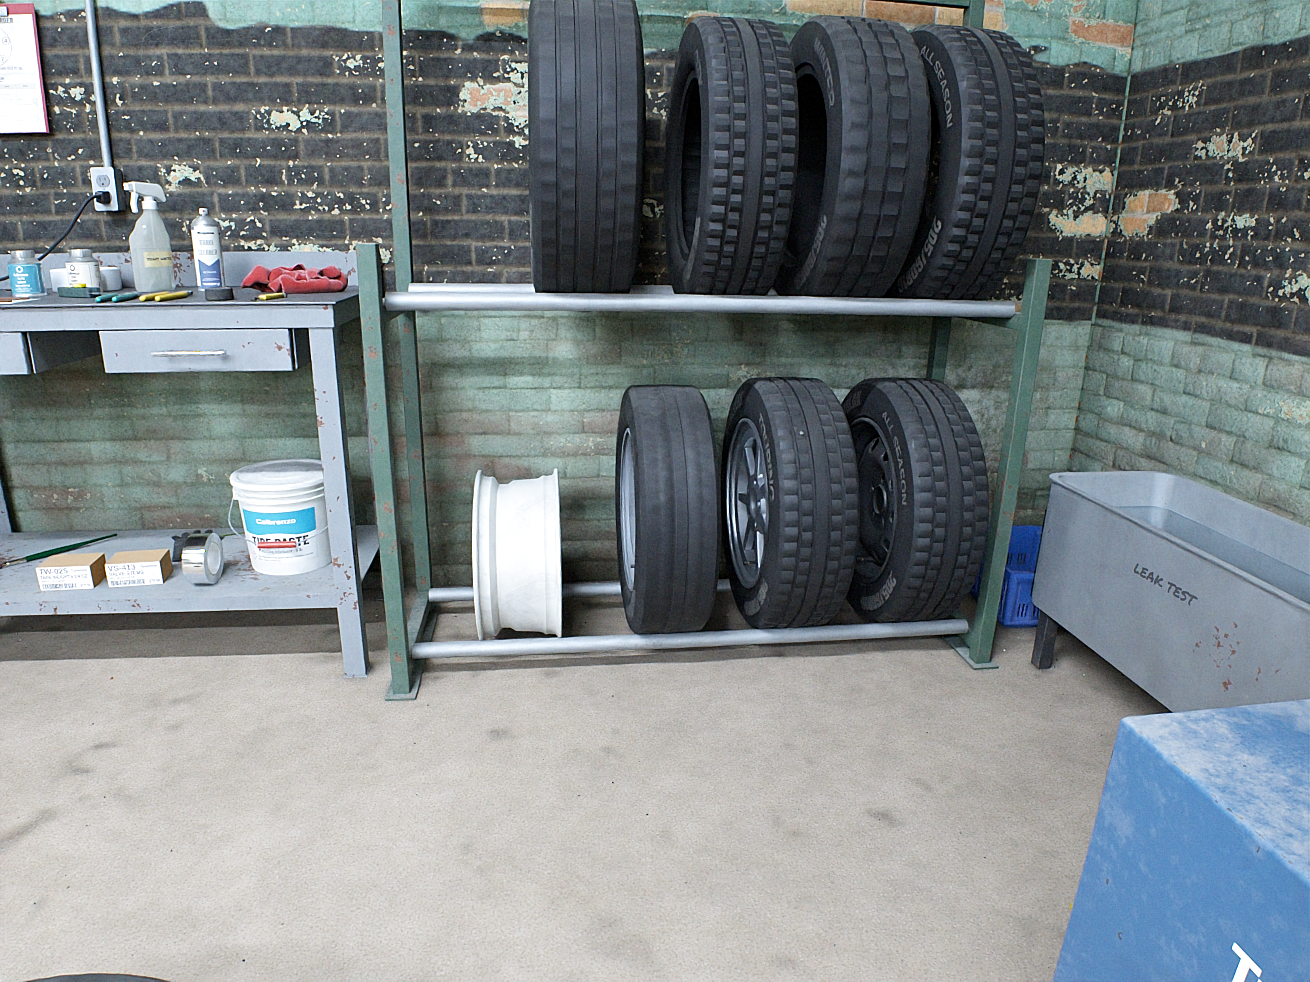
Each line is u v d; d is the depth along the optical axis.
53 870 1.324
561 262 1.651
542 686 1.959
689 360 2.384
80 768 1.590
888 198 1.627
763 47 1.599
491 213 2.191
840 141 1.596
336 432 1.791
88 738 1.687
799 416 1.884
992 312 1.874
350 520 1.861
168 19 1.943
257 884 1.325
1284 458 1.836
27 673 1.925
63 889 1.285
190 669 1.978
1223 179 1.984
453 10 2.027
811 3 2.133
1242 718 0.789
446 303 1.707
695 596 1.861
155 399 2.215
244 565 2.057
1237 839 0.646
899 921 1.288
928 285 1.810
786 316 2.385
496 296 1.720
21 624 2.165
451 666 2.037
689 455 1.814
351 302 1.875
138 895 1.285
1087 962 0.837
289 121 2.055
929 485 1.854
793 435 1.856
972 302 1.867
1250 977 0.626
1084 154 2.353
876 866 1.407
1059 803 1.569
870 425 2.125
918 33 1.784
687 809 1.545
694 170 2.143
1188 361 2.127
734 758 1.702
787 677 2.024
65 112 1.972
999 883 1.367
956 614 2.222
